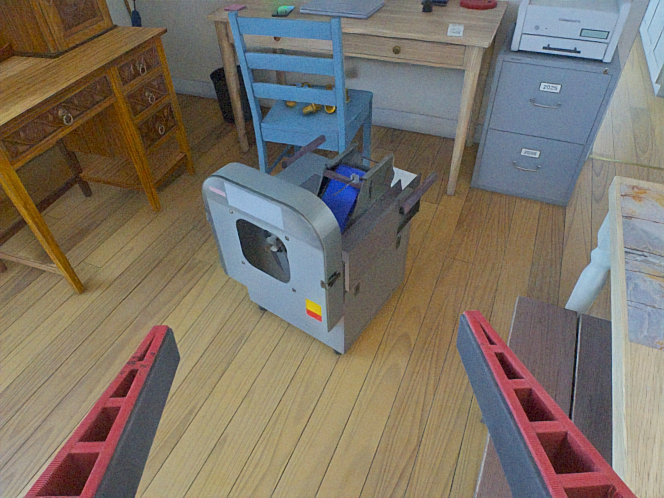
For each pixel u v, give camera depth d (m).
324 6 1.985
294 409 1.429
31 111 1.423
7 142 1.397
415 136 2.635
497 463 0.848
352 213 1.237
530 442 0.080
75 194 2.363
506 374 0.101
